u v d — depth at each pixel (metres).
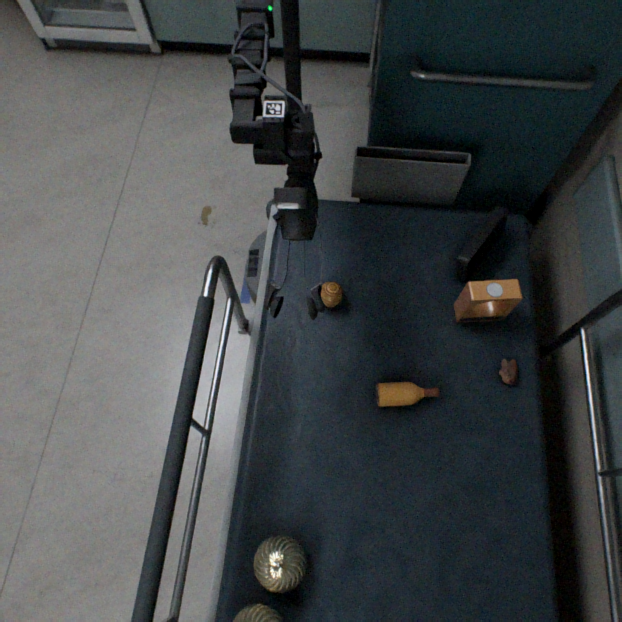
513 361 1.109
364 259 1.230
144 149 2.309
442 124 1.272
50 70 2.513
